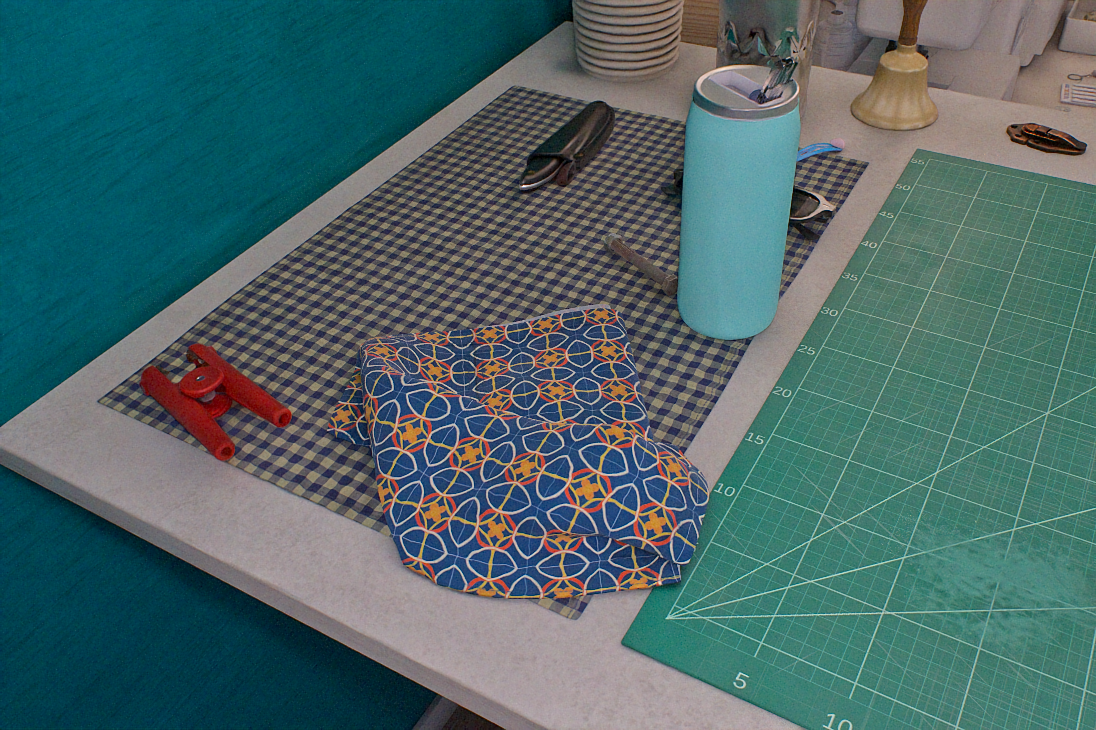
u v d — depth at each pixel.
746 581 0.555
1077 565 0.555
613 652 0.527
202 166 0.836
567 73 1.080
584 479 0.560
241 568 0.580
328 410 0.679
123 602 0.907
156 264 0.824
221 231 0.876
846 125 0.965
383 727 1.444
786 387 0.676
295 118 0.915
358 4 0.944
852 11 1.345
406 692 1.476
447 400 0.619
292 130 0.916
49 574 0.822
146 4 0.742
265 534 0.599
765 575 0.558
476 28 1.125
